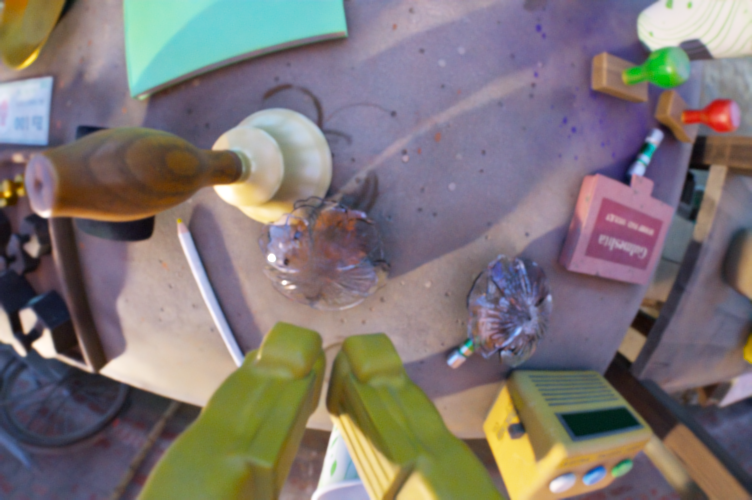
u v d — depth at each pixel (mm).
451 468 50
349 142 178
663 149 182
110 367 239
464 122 176
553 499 181
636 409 241
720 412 1532
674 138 178
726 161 165
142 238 160
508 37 155
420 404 67
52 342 177
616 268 200
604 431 166
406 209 195
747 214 185
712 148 180
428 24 152
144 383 247
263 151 126
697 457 148
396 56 160
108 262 197
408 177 188
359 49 157
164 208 66
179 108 161
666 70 106
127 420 1015
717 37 85
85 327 205
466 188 192
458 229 202
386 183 189
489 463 1257
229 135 124
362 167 184
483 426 281
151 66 140
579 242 191
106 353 232
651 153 171
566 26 150
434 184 190
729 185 173
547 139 180
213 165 90
